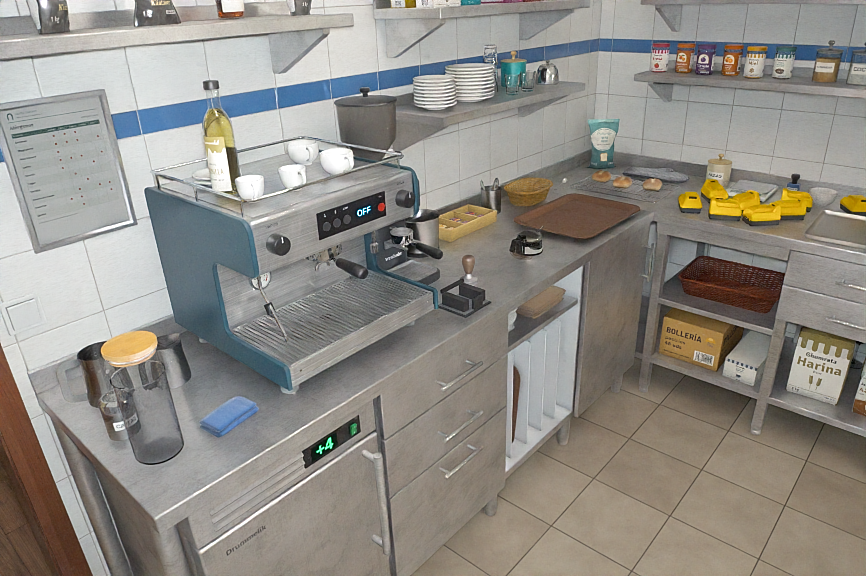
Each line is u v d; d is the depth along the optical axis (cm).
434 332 167.5
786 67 240.9
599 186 283.6
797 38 248.6
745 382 256.4
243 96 169.4
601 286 231.7
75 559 165.7
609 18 296.9
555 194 274.8
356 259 177.9
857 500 222.2
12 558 211.3
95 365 136.4
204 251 139.8
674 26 272.0
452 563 205.1
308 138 177.5
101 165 145.7
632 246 244.3
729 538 209.6
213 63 160.4
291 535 140.4
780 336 236.3
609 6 294.9
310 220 135.6
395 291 174.6
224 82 164.1
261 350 147.9
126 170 151.0
